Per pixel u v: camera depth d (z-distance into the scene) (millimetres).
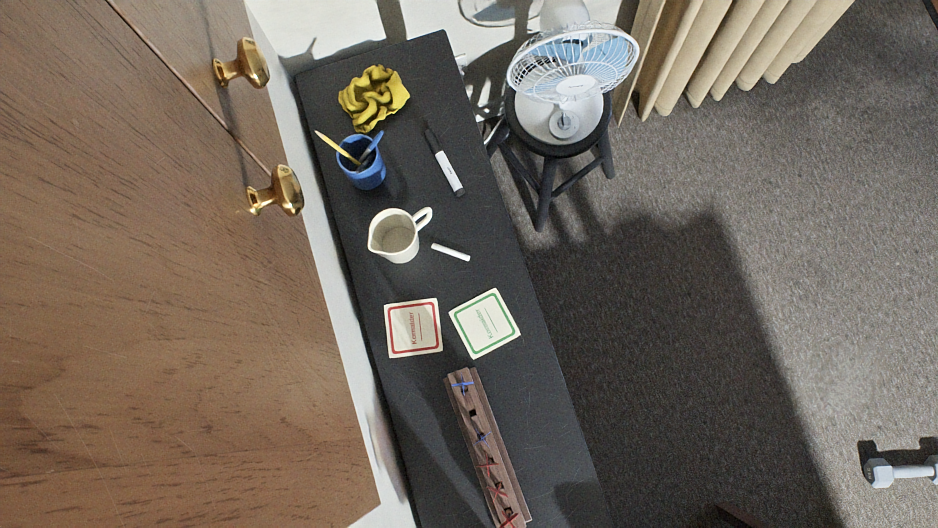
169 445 245
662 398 2007
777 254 2075
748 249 2082
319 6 1223
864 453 1953
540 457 1198
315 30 1285
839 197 2101
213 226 369
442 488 1195
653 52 1946
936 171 2104
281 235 521
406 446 1211
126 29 332
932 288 2035
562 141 1696
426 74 1349
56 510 175
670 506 1948
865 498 1930
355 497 494
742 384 2005
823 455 1957
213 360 310
